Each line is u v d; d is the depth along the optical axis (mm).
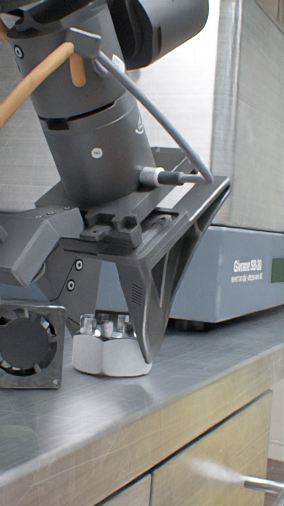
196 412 464
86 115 420
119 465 362
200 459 492
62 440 323
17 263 392
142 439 387
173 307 710
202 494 502
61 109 417
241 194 735
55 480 305
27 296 772
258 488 596
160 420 408
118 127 427
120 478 365
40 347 421
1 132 784
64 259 489
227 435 546
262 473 658
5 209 783
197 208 459
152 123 719
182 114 707
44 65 378
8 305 413
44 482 296
